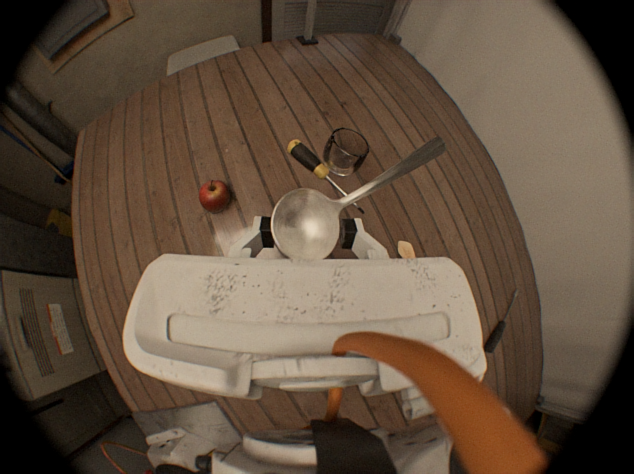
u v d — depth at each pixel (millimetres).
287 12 812
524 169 430
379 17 961
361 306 99
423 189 477
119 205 391
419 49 568
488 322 428
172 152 431
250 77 499
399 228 449
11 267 272
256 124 466
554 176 326
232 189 428
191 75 487
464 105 547
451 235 462
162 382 324
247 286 104
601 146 134
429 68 591
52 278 511
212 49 720
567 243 326
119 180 402
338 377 70
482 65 390
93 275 347
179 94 468
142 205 398
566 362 290
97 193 387
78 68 419
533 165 392
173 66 681
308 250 166
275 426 333
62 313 507
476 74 432
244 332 89
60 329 454
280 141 461
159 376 60
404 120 519
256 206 426
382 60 579
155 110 451
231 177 433
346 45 578
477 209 490
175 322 87
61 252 674
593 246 225
